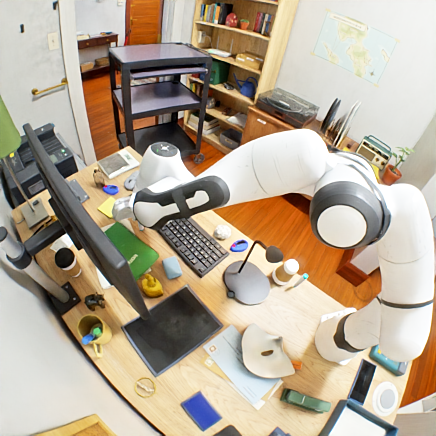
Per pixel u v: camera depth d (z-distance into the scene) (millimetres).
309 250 1747
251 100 1961
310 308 677
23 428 96
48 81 1167
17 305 322
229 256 780
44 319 418
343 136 1616
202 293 671
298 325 632
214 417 408
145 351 509
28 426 105
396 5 1000
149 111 1551
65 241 691
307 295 711
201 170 2207
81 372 369
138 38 4014
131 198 583
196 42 1977
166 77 2028
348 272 1538
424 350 1146
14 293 346
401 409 792
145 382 455
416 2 892
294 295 706
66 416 179
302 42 1618
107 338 487
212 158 2366
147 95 1748
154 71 1385
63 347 396
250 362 512
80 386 303
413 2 906
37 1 783
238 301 669
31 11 796
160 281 674
